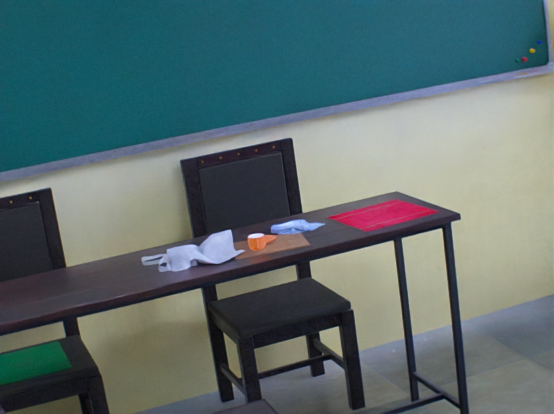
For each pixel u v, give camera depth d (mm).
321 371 4664
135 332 4484
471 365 4524
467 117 4890
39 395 3786
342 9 4560
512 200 5055
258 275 4644
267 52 4470
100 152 4279
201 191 4327
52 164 4215
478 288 5067
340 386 4518
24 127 4158
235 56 4423
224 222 4382
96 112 4253
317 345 4572
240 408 2646
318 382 4595
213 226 4368
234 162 4356
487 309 5107
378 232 3534
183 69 4353
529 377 4303
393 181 4805
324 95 4596
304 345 4781
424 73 4752
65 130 4219
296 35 4504
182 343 4569
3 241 4067
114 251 4393
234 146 4506
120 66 4257
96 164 4306
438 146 4859
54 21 4131
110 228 4371
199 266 3440
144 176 4387
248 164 4378
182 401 4597
